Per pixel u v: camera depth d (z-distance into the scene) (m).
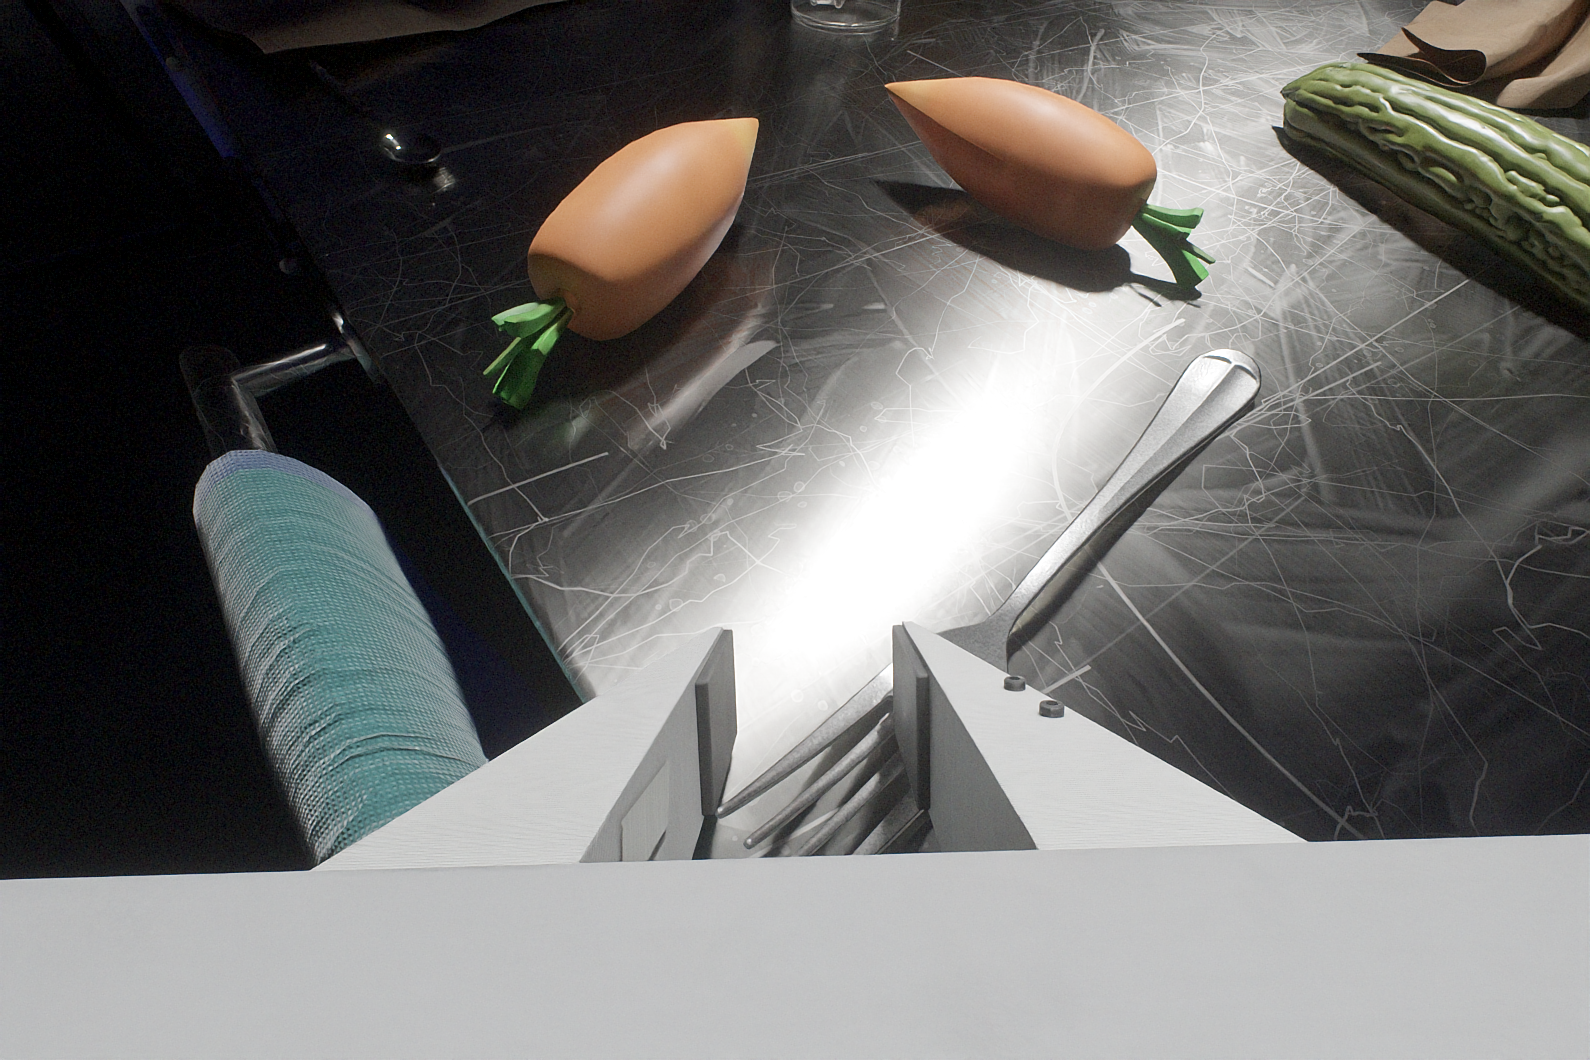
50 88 1.488
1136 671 0.150
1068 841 0.052
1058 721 0.077
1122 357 0.216
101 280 1.689
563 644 0.151
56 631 1.112
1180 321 0.229
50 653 1.089
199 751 1.002
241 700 1.051
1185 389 0.203
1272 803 0.134
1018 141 0.232
